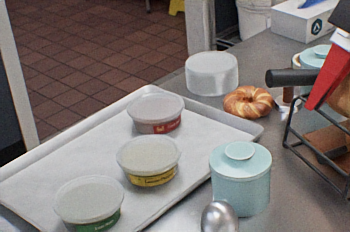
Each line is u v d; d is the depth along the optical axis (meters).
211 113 1.233
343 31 0.573
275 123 1.209
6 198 1.060
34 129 2.717
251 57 1.478
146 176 1.032
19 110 2.623
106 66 3.504
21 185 1.089
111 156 1.147
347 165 1.040
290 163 1.089
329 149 1.085
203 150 1.140
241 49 1.522
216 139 1.170
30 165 1.141
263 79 1.375
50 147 1.171
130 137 1.200
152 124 1.176
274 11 1.562
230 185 0.942
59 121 3.000
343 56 0.615
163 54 3.585
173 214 0.993
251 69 1.422
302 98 1.070
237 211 0.967
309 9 1.535
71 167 1.126
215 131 1.195
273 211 0.980
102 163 1.129
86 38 3.887
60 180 1.093
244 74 1.403
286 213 0.973
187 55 3.547
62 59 3.636
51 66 3.562
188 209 1.001
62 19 4.214
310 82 0.971
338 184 1.027
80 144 1.192
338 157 1.062
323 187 1.023
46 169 1.127
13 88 2.562
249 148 0.962
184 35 3.805
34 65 3.593
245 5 3.121
